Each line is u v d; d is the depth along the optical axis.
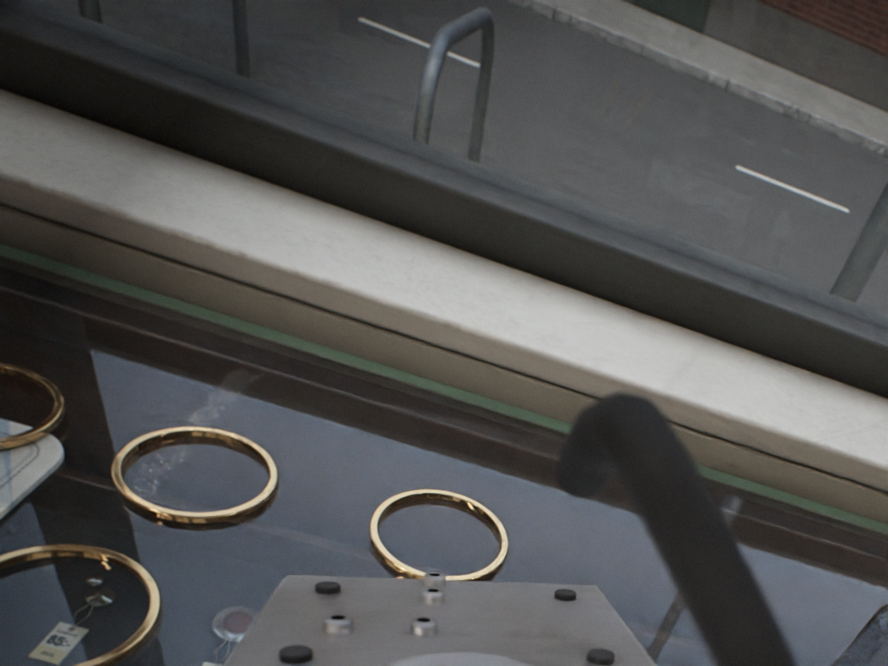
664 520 0.066
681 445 0.067
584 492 0.091
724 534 0.065
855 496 0.541
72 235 0.448
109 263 0.458
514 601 0.189
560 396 0.501
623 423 0.067
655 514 0.066
